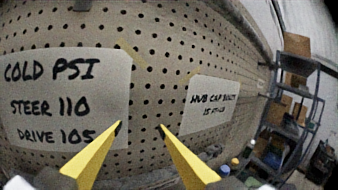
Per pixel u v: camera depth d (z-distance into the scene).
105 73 0.140
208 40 0.208
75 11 0.093
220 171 0.405
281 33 0.950
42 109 0.102
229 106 0.323
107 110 0.154
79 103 0.131
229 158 0.542
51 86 0.104
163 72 0.181
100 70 0.135
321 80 0.795
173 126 0.226
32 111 0.091
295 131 0.480
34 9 0.052
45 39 0.082
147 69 0.167
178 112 0.221
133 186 0.162
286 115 0.868
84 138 0.145
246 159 0.589
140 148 0.202
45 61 0.091
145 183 0.174
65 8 0.083
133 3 0.126
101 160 0.055
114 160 0.182
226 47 0.242
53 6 0.071
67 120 0.126
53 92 0.108
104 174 0.179
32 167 0.089
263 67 0.445
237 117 0.389
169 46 0.173
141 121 0.187
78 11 0.095
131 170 0.209
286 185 0.631
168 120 0.214
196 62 0.208
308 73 0.514
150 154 0.219
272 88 0.679
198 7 0.175
